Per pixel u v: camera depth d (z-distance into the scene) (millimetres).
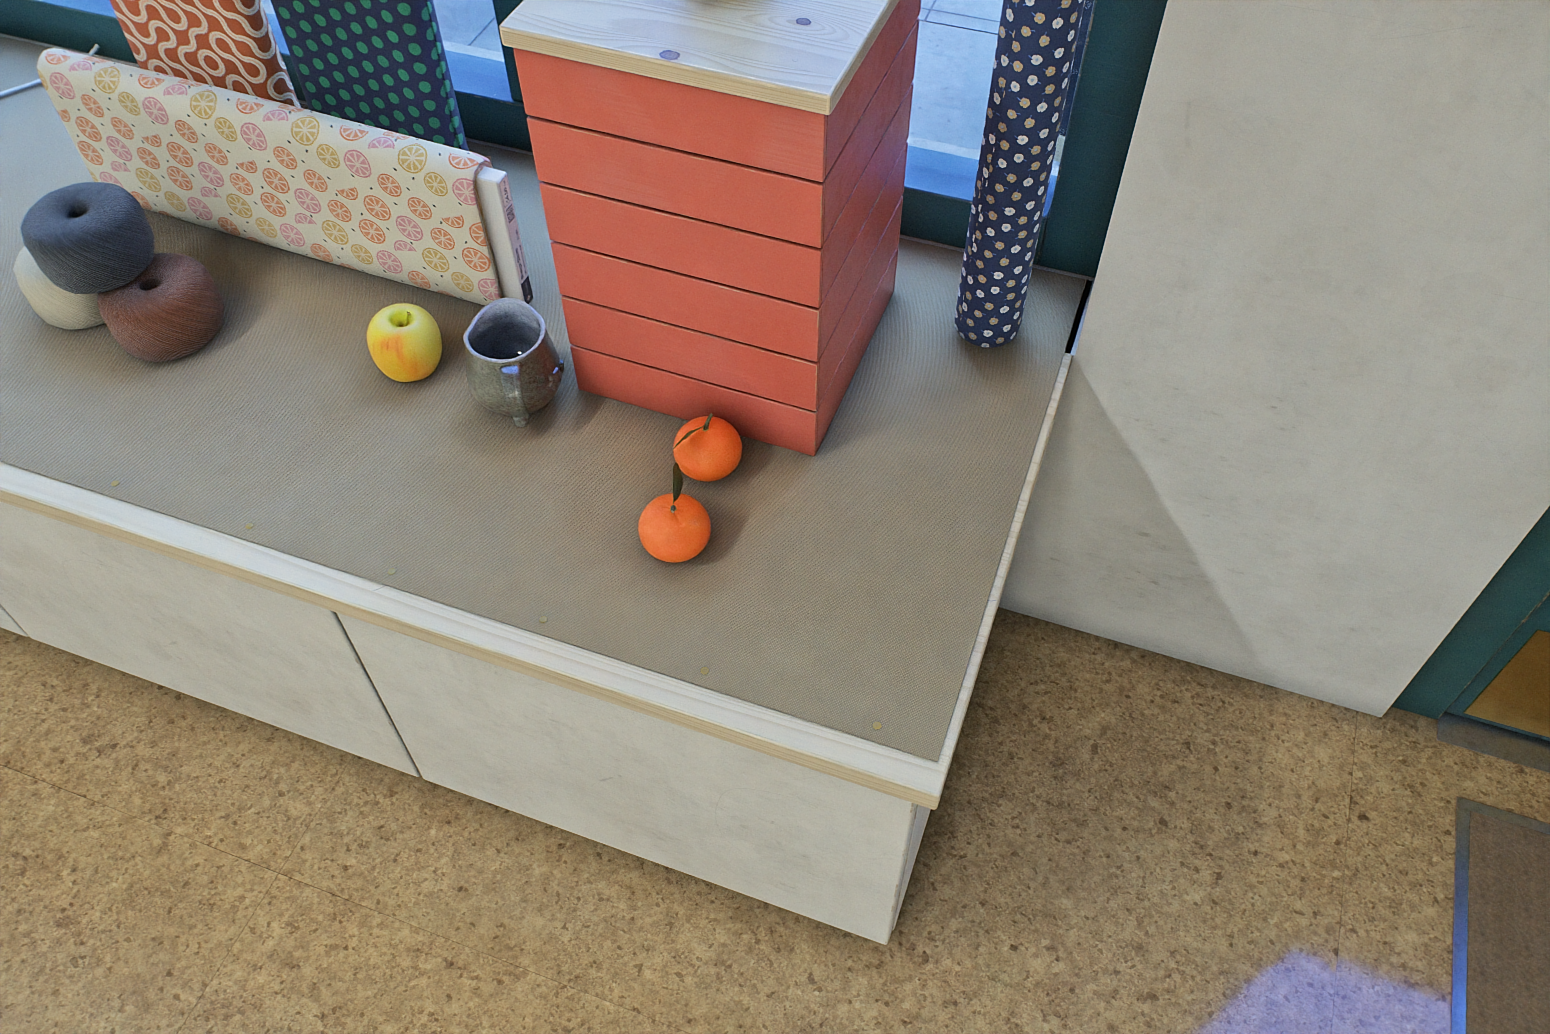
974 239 1227
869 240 1193
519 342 1300
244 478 1231
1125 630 1663
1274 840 1508
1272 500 1387
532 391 1237
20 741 1612
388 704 1333
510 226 1274
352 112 1387
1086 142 1277
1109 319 1275
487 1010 1394
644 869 1494
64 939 1450
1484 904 1453
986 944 1433
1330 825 1519
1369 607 1462
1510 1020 1372
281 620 1259
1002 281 1244
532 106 1026
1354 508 1352
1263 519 1414
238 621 1304
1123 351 1300
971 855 1500
